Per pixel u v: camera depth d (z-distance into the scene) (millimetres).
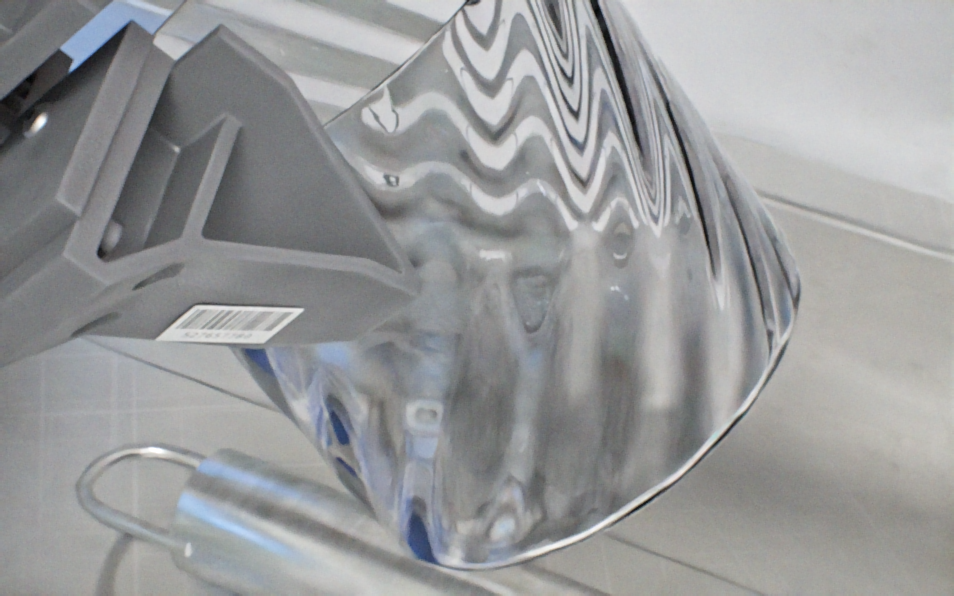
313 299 363
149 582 785
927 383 680
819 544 743
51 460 823
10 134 363
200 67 350
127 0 743
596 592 729
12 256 335
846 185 668
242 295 355
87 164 332
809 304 683
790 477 730
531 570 734
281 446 822
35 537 800
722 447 737
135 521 768
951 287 654
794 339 694
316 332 374
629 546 785
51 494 812
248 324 364
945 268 651
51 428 833
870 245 659
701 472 748
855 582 745
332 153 357
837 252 666
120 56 345
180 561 768
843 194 666
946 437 689
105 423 833
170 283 346
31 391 845
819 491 728
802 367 700
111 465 795
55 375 850
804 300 683
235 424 830
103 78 342
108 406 838
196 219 342
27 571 791
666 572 777
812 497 731
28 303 332
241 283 352
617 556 782
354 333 378
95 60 351
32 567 792
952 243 651
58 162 335
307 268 353
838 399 701
